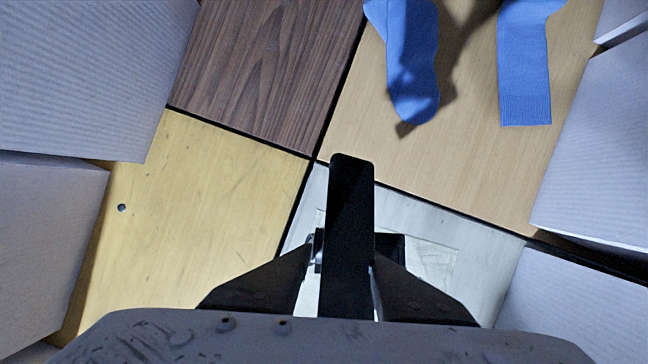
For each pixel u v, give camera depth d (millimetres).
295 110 335
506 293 328
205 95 338
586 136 287
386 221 332
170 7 292
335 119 334
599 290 226
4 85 181
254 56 337
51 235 288
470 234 330
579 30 327
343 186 149
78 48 217
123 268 340
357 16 334
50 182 269
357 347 66
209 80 338
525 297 298
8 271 257
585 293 236
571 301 246
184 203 338
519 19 319
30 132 207
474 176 330
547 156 328
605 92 284
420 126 332
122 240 340
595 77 306
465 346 68
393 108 333
